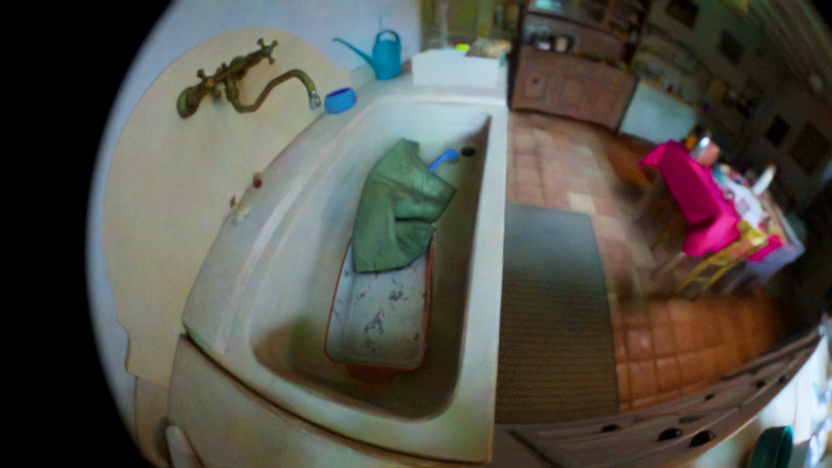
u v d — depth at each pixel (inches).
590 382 39.66
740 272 62.09
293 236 13.29
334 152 18.34
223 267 8.92
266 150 14.48
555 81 89.52
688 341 45.27
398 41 29.69
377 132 23.78
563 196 69.80
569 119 108.70
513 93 97.22
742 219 30.90
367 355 13.53
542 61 82.08
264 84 10.90
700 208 36.21
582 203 69.06
